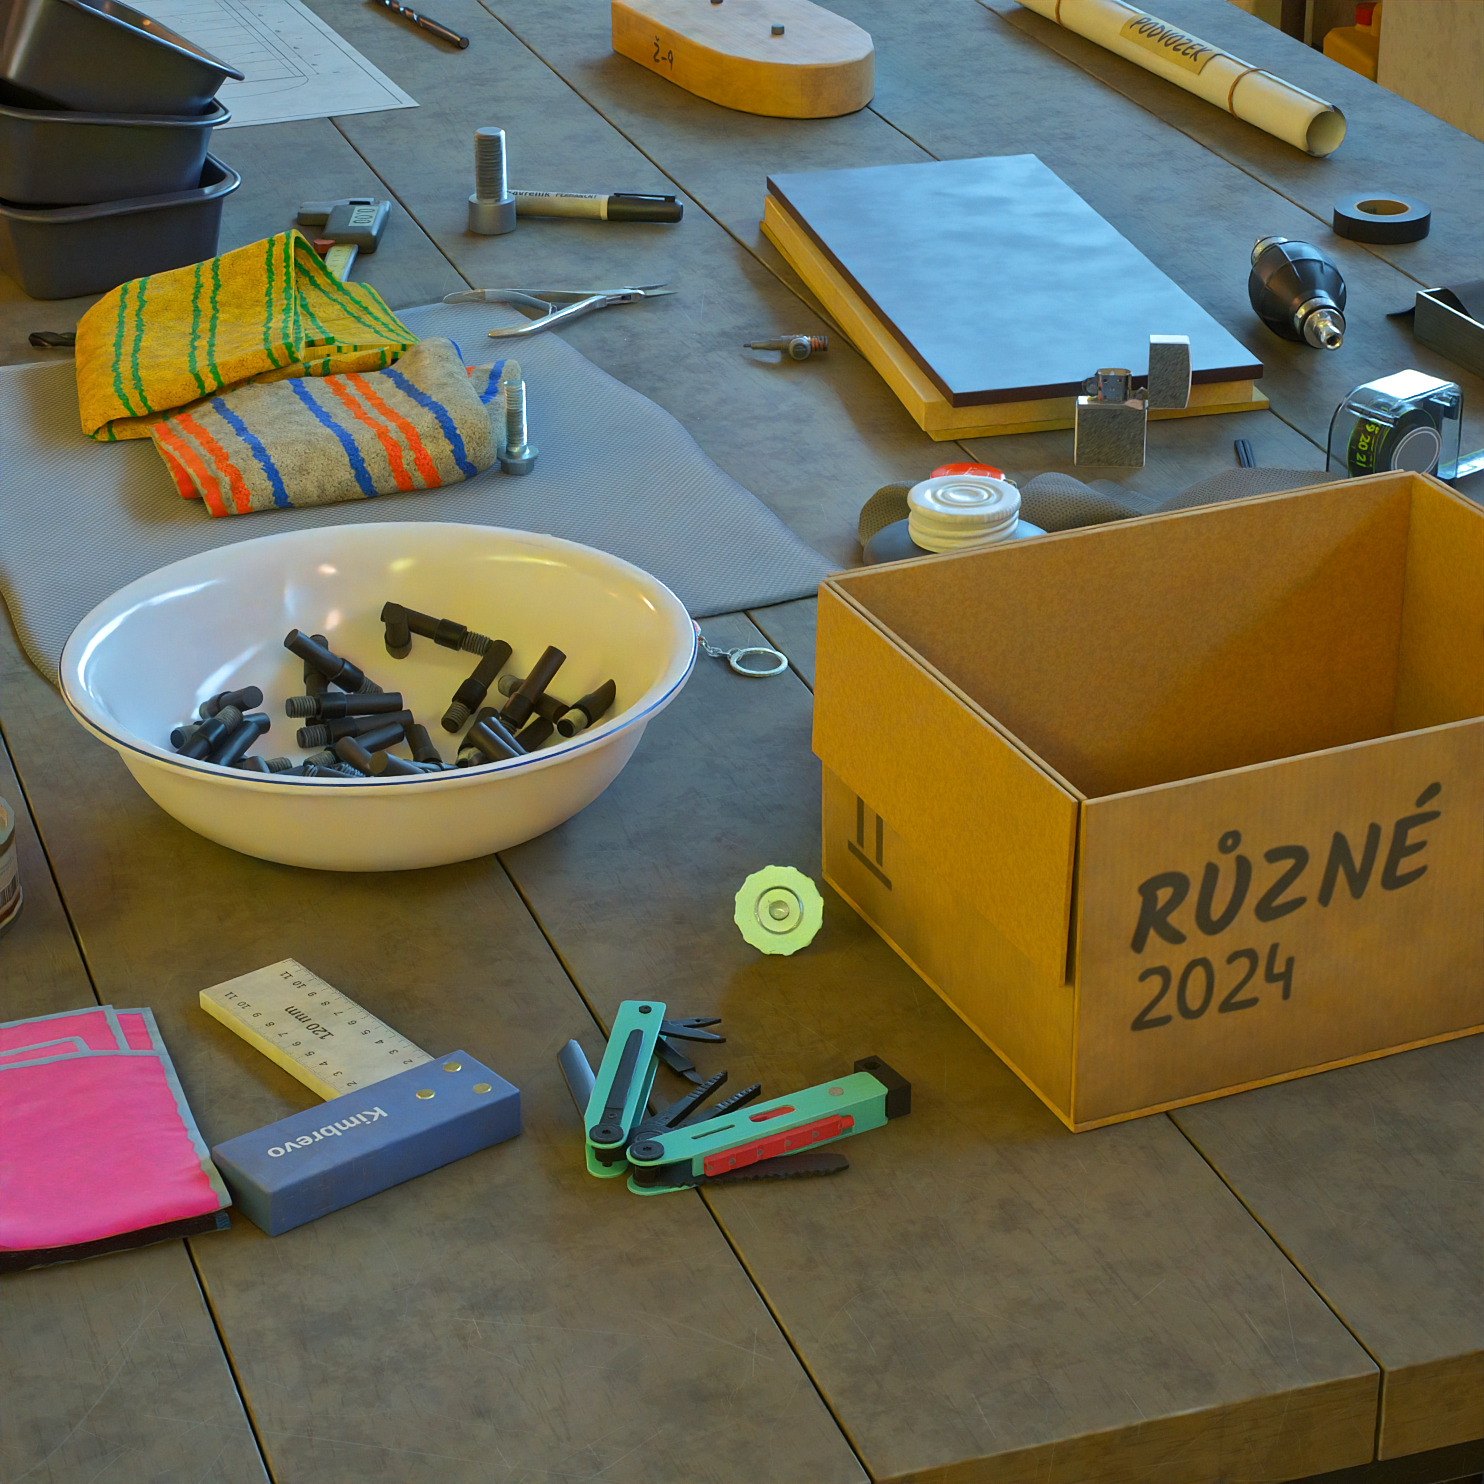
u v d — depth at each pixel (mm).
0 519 1941
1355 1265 1307
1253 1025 1401
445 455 1958
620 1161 1370
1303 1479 1306
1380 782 1378
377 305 2191
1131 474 1992
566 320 2214
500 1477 1200
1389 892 1402
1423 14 4564
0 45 2207
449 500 1962
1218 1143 1381
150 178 2251
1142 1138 1384
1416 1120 1395
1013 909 1384
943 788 1426
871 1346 1264
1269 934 1385
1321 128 2533
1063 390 2028
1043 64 2736
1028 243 2247
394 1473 1202
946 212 2304
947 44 2788
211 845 1606
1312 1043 1417
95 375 2065
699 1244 1322
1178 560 1579
